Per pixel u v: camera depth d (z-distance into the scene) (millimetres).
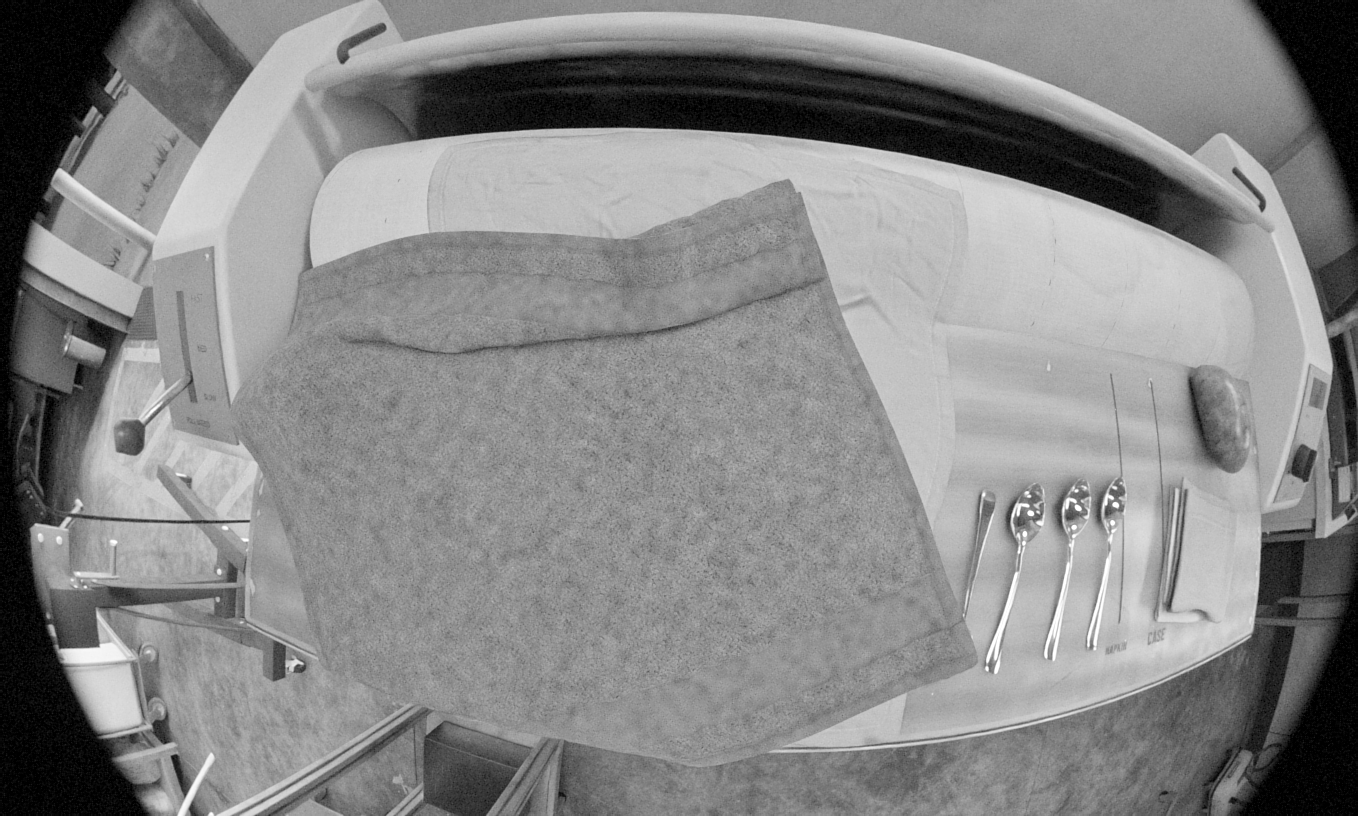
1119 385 270
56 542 330
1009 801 897
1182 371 273
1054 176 355
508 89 330
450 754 763
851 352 271
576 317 260
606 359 270
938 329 278
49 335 884
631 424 261
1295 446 206
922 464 257
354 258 274
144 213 1567
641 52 261
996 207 261
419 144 291
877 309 277
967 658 211
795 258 256
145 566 1041
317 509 230
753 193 253
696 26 216
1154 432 261
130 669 726
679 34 221
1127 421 263
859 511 246
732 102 346
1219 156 270
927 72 223
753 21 212
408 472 253
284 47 262
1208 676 918
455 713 219
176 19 194
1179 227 351
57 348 980
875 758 970
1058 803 871
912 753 968
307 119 257
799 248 254
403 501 246
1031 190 275
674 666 227
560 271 266
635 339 273
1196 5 166
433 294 280
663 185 263
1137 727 913
